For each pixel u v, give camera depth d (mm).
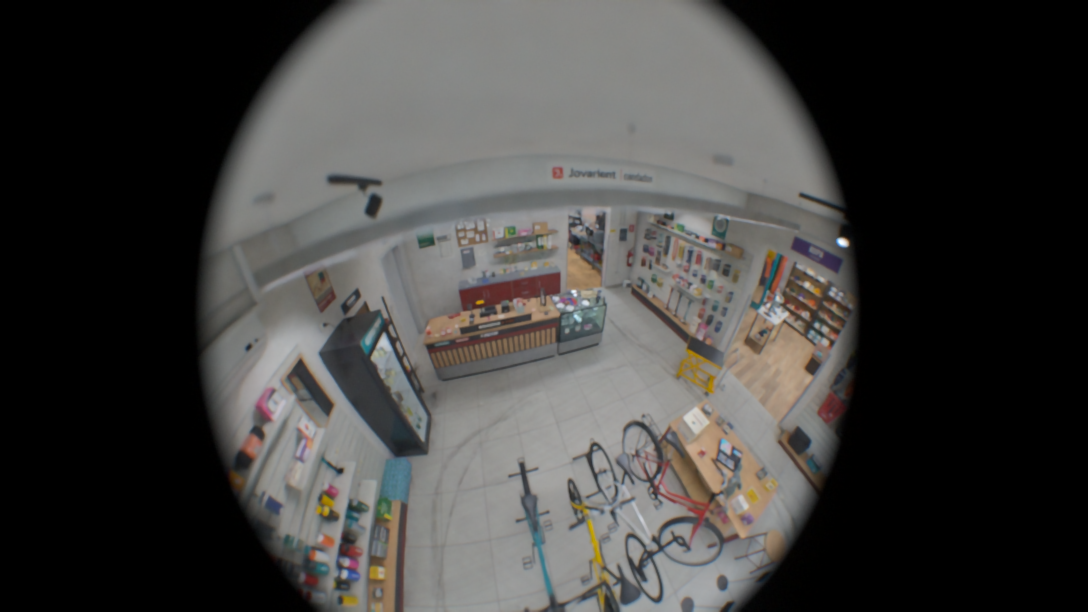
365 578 1022
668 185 1857
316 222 1228
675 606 909
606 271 5844
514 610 1156
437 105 342
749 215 841
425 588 1245
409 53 157
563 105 432
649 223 4783
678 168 1592
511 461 2489
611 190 633
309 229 1226
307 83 113
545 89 337
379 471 1962
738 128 307
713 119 320
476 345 3389
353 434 1714
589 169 1640
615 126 593
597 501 1982
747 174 841
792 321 3560
